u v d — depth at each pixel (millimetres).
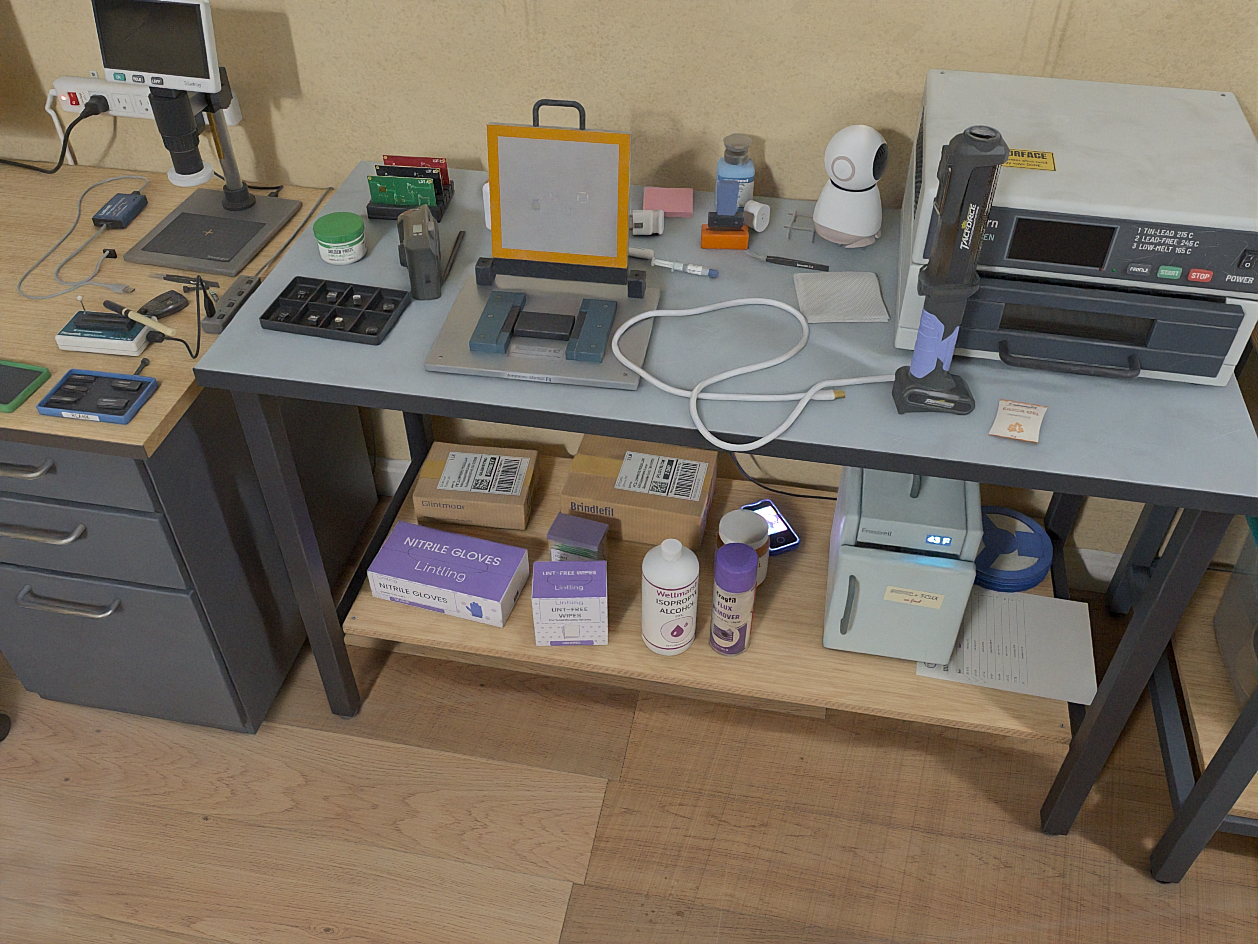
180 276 1636
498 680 2002
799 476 2124
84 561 1601
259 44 1734
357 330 1439
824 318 1456
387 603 1851
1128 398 1334
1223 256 1217
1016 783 1843
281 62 1747
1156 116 1382
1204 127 1358
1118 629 2089
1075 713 1709
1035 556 1883
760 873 1724
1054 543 1982
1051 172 1270
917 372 1280
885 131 1636
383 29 1678
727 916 1673
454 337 1405
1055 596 1891
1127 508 2024
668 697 1974
